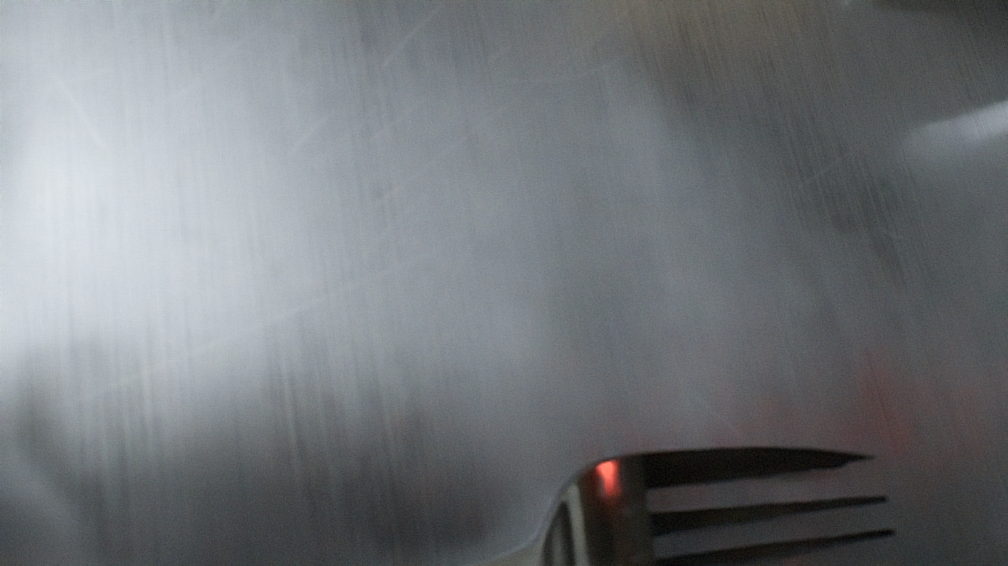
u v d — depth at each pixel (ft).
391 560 0.363
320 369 0.377
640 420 0.425
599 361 0.427
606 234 0.451
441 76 0.445
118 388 0.346
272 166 0.398
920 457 0.479
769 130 0.515
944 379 0.503
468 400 0.397
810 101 0.534
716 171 0.490
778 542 0.417
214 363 0.362
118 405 0.344
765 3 0.547
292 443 0.363
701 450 0.423
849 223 0.514
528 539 0.386
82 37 0.385
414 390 0.389
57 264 0.353
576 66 0.478
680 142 0.488
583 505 0.388
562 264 0.436
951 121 0.575
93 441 0.337
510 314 0.417
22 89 0.369
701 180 0.485
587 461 0.408
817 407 0.465
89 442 0.337
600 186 0.459
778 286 0.481
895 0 0.593
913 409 0.488
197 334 0.363
